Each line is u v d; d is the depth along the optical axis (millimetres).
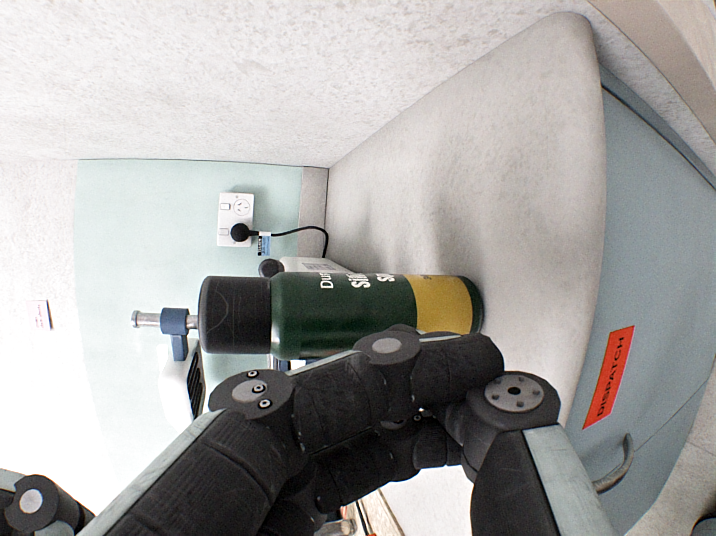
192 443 51
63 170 508
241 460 50
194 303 635
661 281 205
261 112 338
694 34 101
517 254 164
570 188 130
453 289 187
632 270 180
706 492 369
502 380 78
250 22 163
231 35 176
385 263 353
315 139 454
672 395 277
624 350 190
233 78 246
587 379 174
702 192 244
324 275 174
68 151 441
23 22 104
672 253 211
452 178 229
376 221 385
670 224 204
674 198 205
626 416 217
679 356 261
